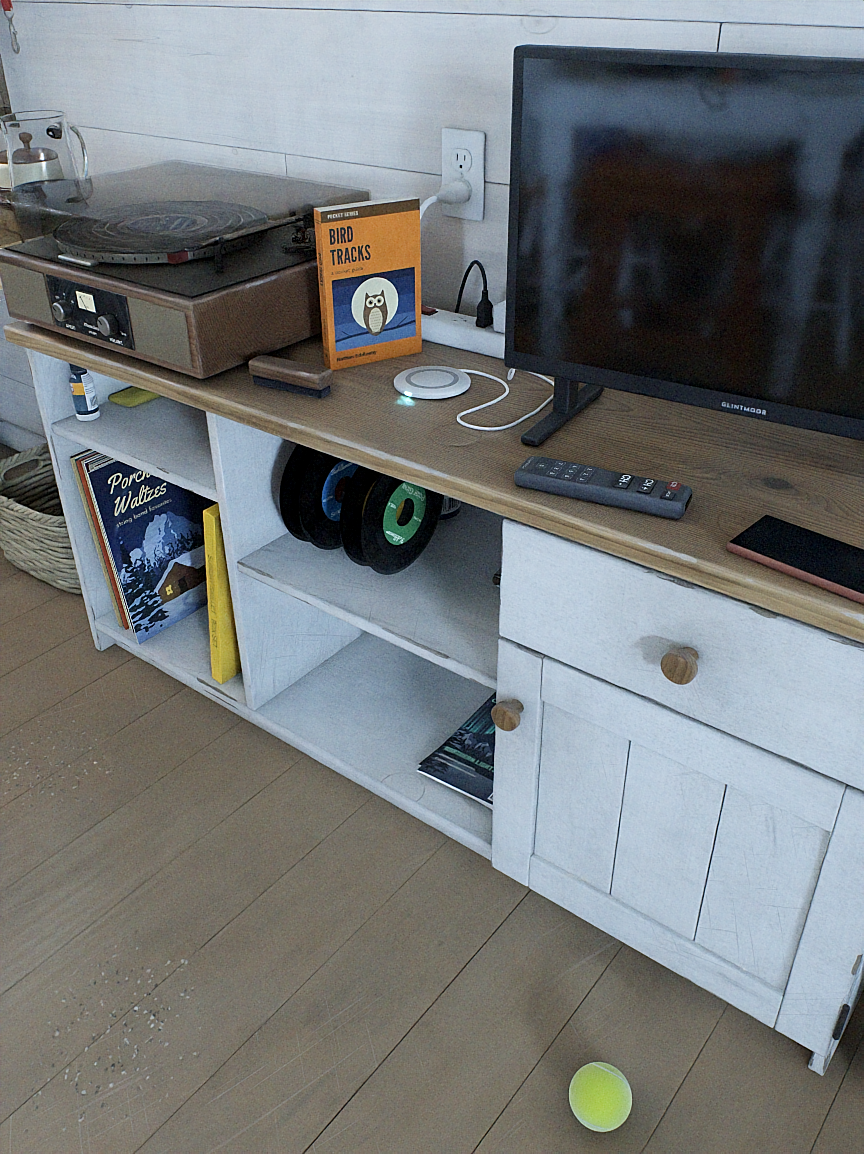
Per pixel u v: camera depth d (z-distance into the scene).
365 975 1.216
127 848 1.392
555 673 1.059
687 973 1.135
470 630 1.242
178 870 1.358
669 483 0.963
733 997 1.104
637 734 1.023
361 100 1.405
